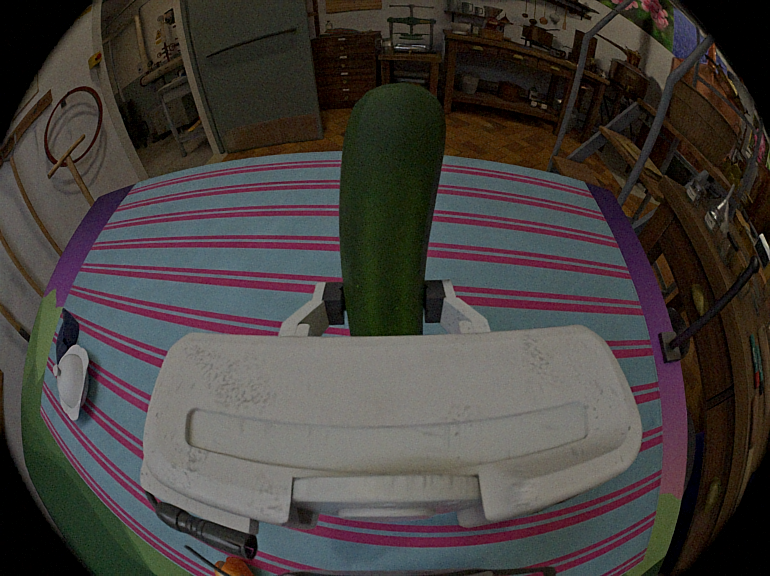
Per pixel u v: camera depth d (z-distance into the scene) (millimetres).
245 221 496
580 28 1486
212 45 1210
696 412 776
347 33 1886
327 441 79
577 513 216
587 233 474
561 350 99
